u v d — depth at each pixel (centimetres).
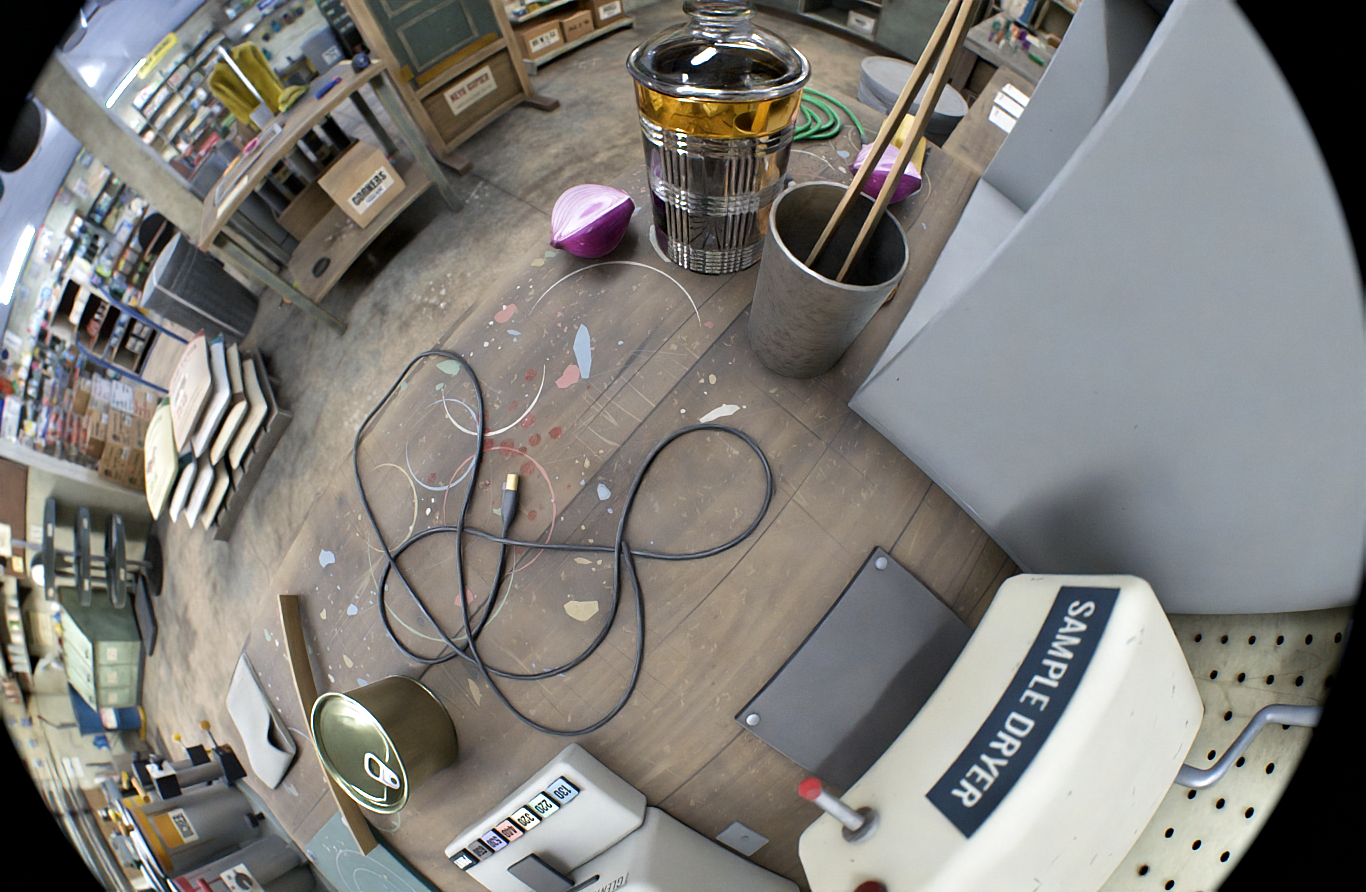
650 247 35.8
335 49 248.5
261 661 27.5
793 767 23.4
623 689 26.3
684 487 29.9
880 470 28.9
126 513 111.9
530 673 26.9
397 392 34.1
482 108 164.3
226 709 25.4
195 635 113.8
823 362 28.2
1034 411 15.1
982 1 97.2
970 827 5.4
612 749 24.9
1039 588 10.4
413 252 156.1
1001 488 21.4
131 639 94.5
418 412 33.4
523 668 27.1
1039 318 11.7
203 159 127.3
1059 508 17.3
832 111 40.1
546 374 33.1
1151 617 5.1
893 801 8.9
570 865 18.7
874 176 31.2
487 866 18.5
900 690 23.6
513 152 168.9
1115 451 11.4
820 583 27.2
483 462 31.6
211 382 95.2
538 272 36.1
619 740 25.1
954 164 37.6
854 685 24.2
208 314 128.3
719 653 26.5
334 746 18.6
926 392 21.6
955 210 35.3
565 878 16.7
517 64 153.9
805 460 29.7
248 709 24.9
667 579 28.2
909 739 11.0
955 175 37.0
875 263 23.5
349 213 122.7
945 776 7.9
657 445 30.4
